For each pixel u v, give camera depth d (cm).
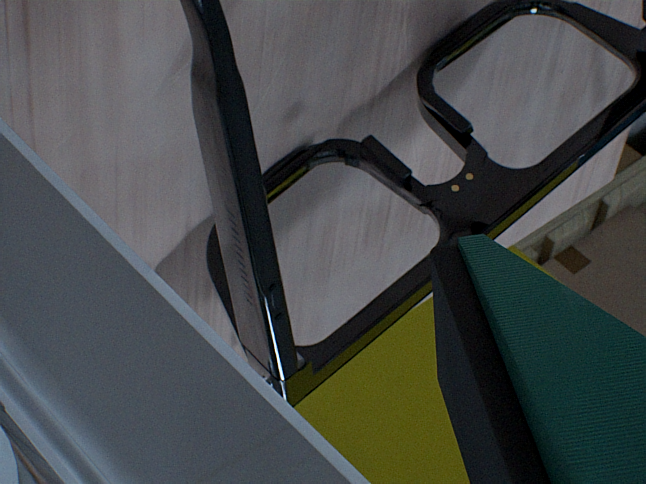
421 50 38.1
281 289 30.1
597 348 8.3
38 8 27.3
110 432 19.4
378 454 135.7
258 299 30.0
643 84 37.3
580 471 7.1
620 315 230.0
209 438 18.9
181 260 36.3
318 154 36.5
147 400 19.5
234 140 26.3
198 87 25.8
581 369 8.1
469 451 9.2
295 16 33.3
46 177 22.2
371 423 137.3
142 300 20.4
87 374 20.0
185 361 19.6
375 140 36.1
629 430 7.4
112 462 19.1
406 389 138.2
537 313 8.7
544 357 8.2
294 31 33.6
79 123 30.3
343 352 33.6
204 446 18.8
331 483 18.0
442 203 35.7
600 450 7.3
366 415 137.8
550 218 51.2
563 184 50.1
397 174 35.6
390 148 40.1
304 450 18.3
